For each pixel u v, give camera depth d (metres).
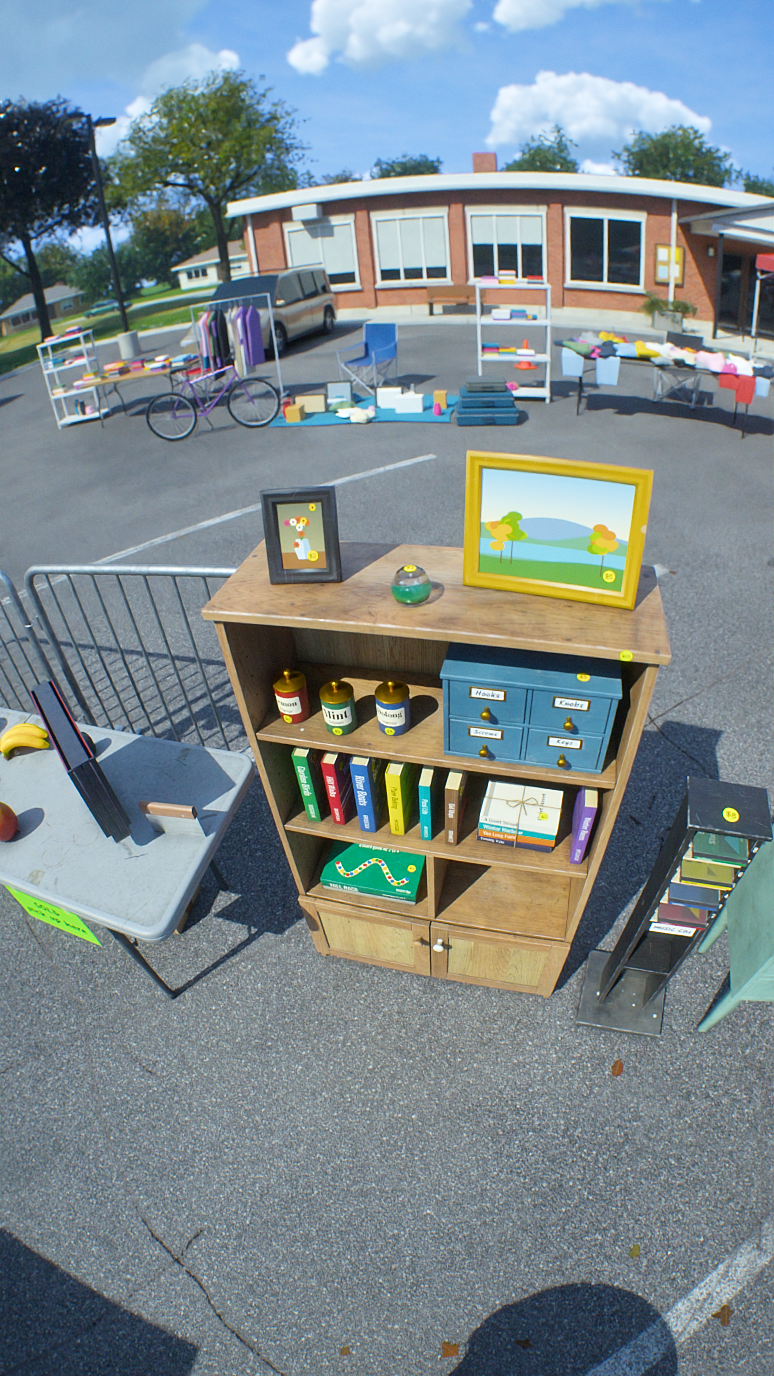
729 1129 1.343
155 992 1.897
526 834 1.345
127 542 4.746
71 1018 1.810
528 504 0.951
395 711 1.202
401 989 1.870
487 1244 1.218
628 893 2.046
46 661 2.399
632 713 1.014
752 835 1.052
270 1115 1.563
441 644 1.324
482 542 1.013
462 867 1.731
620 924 1.957
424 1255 1.210
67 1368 0.874
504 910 1.608
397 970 1.925
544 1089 1.559
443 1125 1.510
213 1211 1.325
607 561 0.948
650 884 1.387
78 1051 1.715
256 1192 1.375
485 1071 1.628
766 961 1.251
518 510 0.962
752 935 1.382
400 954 1.781
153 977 1.758
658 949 1.561
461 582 1.070
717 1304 0.939
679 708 2.743
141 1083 1.639
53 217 24.432
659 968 1.516
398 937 1.704
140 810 1.586
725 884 1.145
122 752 1.767
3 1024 1.774
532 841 1.356
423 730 1.253
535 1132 1.459
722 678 2.875
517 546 0.994
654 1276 1.056
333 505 1.032
